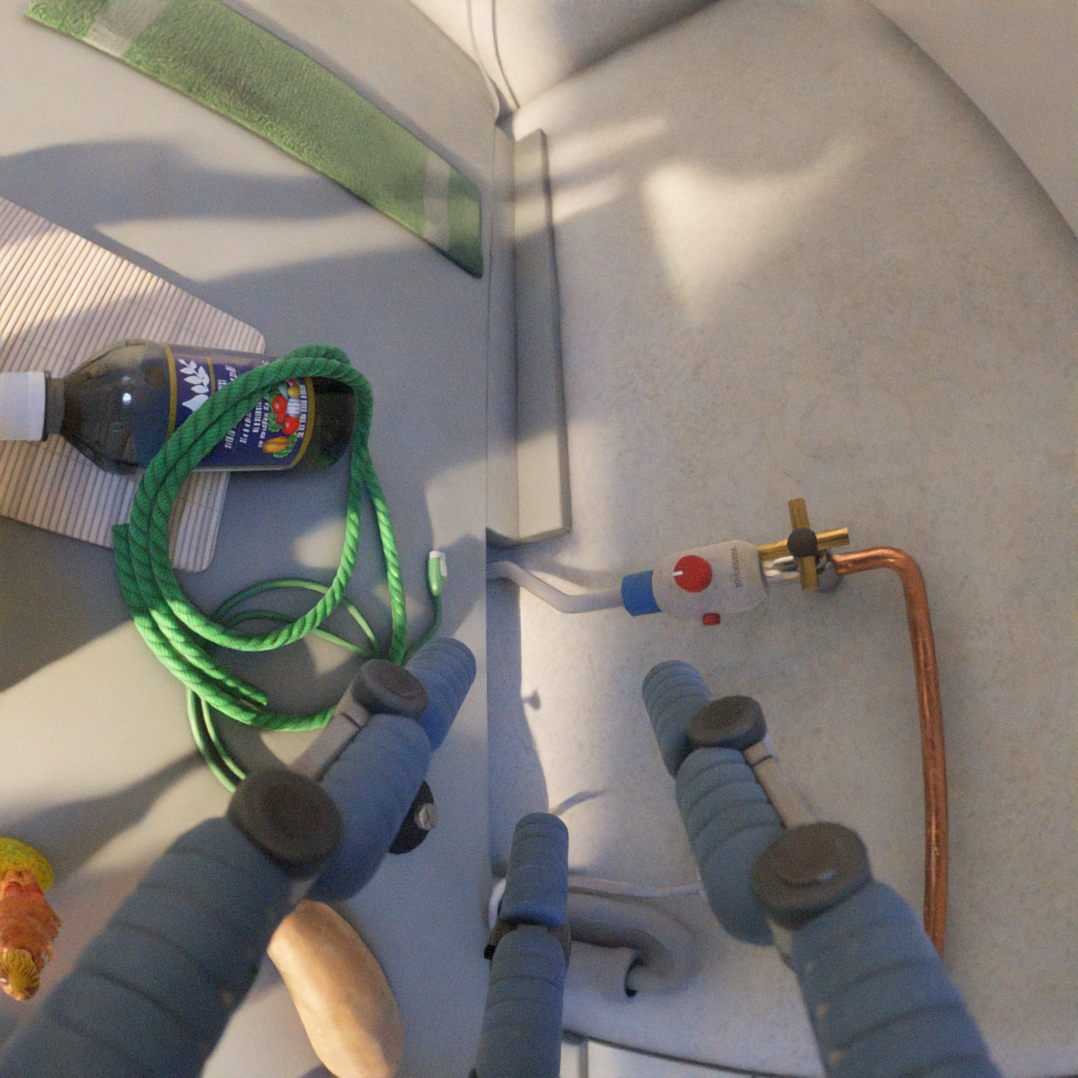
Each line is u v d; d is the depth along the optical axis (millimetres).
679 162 531
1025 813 244
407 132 480
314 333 366
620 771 429
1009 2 177
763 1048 293
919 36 345
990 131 315
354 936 253
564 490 511
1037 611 269
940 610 312
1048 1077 163
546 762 472
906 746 305
